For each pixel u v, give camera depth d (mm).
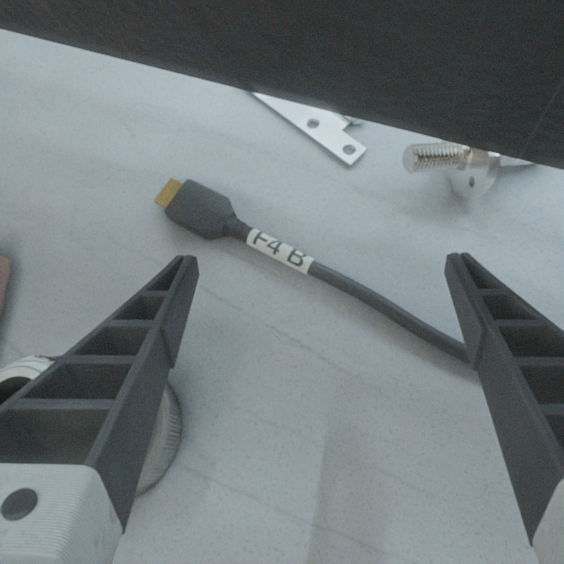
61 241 238
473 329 99
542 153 103
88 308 224
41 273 233
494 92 94
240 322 214
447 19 84
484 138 105
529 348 97
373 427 194
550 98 90
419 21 86
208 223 220
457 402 194
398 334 205
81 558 66
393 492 185
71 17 121
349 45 97
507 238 215
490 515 179
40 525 63
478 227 218
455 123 105
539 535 72
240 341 211
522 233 215
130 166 249
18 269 235
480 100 97
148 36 117
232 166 243
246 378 205
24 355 219
